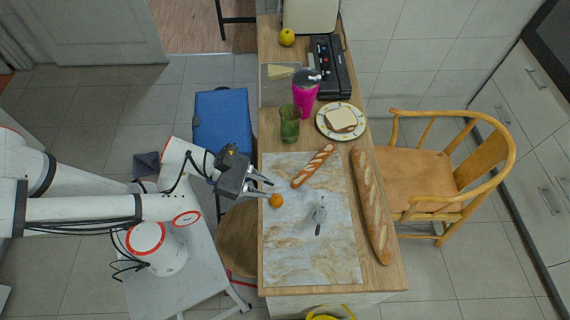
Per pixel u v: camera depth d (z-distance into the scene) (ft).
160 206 2.526
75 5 7.543
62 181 2.415
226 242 4.053
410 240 6.221
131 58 8.907
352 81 4.430
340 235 3.186
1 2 7.561
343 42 4.910
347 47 4.842
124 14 7.786
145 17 7.840
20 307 5.575
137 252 2.853
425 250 6.111
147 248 2.873
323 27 4.869
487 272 5.880
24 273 5.896
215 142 3.872
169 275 3.384
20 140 2.224
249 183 6.940
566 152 5.086
